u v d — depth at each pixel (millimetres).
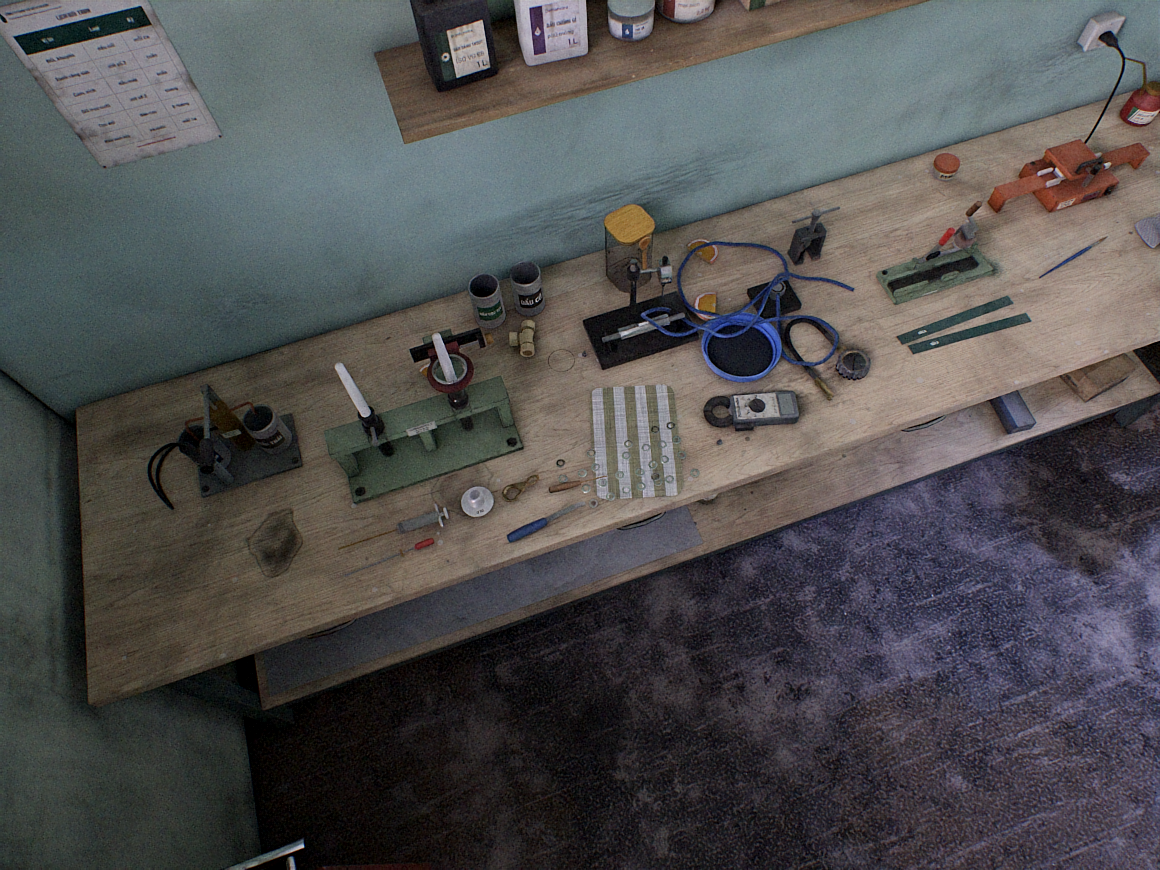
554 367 1856
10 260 1479
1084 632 2376
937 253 1858
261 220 1593
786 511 2336
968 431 2435
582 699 2344
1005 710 2282
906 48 1790
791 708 2308
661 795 2214
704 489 1694
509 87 1315
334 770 2280
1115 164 2014
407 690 2377
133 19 1202
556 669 2388
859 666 2356
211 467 1489
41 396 1796
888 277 1915
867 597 2452
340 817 2221
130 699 1786
